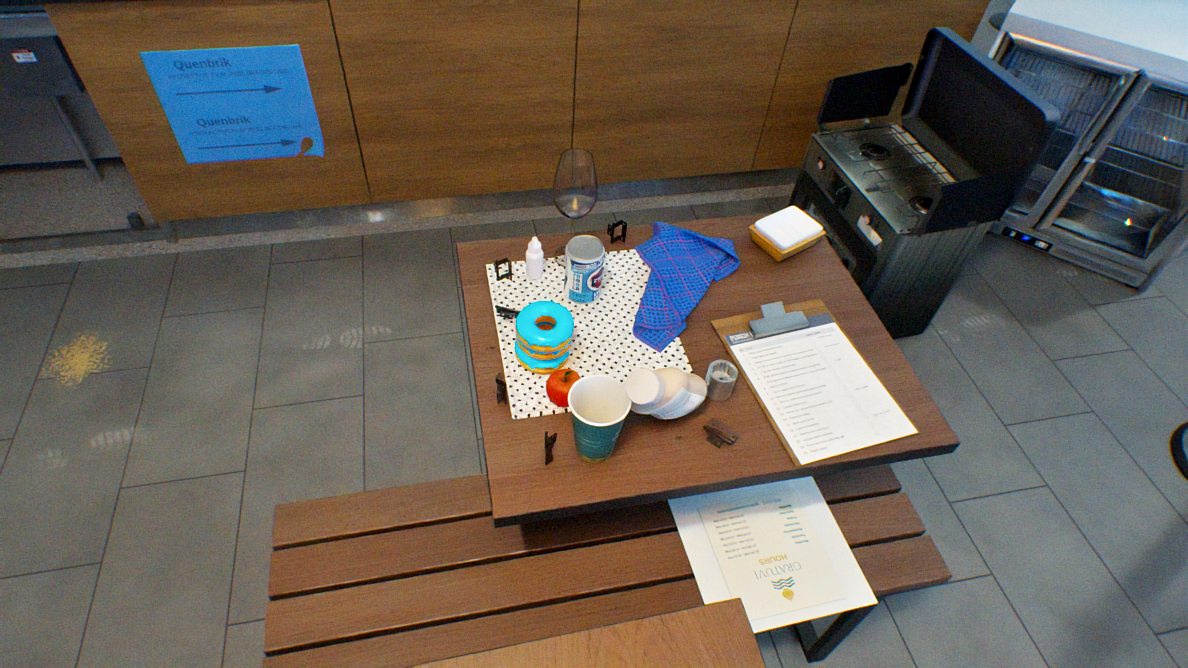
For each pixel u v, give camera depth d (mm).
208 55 1958
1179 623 1692
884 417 1156
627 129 2413
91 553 1683
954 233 1925
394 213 2528
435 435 1948
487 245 1398
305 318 2213
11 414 1930
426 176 2393
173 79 1988
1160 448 2031
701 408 1156
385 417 1980
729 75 2335
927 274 2037
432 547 1260
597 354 1217
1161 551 1815
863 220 2010
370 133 2233
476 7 2006
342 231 2494
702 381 1085
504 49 2115
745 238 1448
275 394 2015
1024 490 1917
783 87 2412
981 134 1984
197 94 2032
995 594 1719
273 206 2361
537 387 1164
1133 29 2137
